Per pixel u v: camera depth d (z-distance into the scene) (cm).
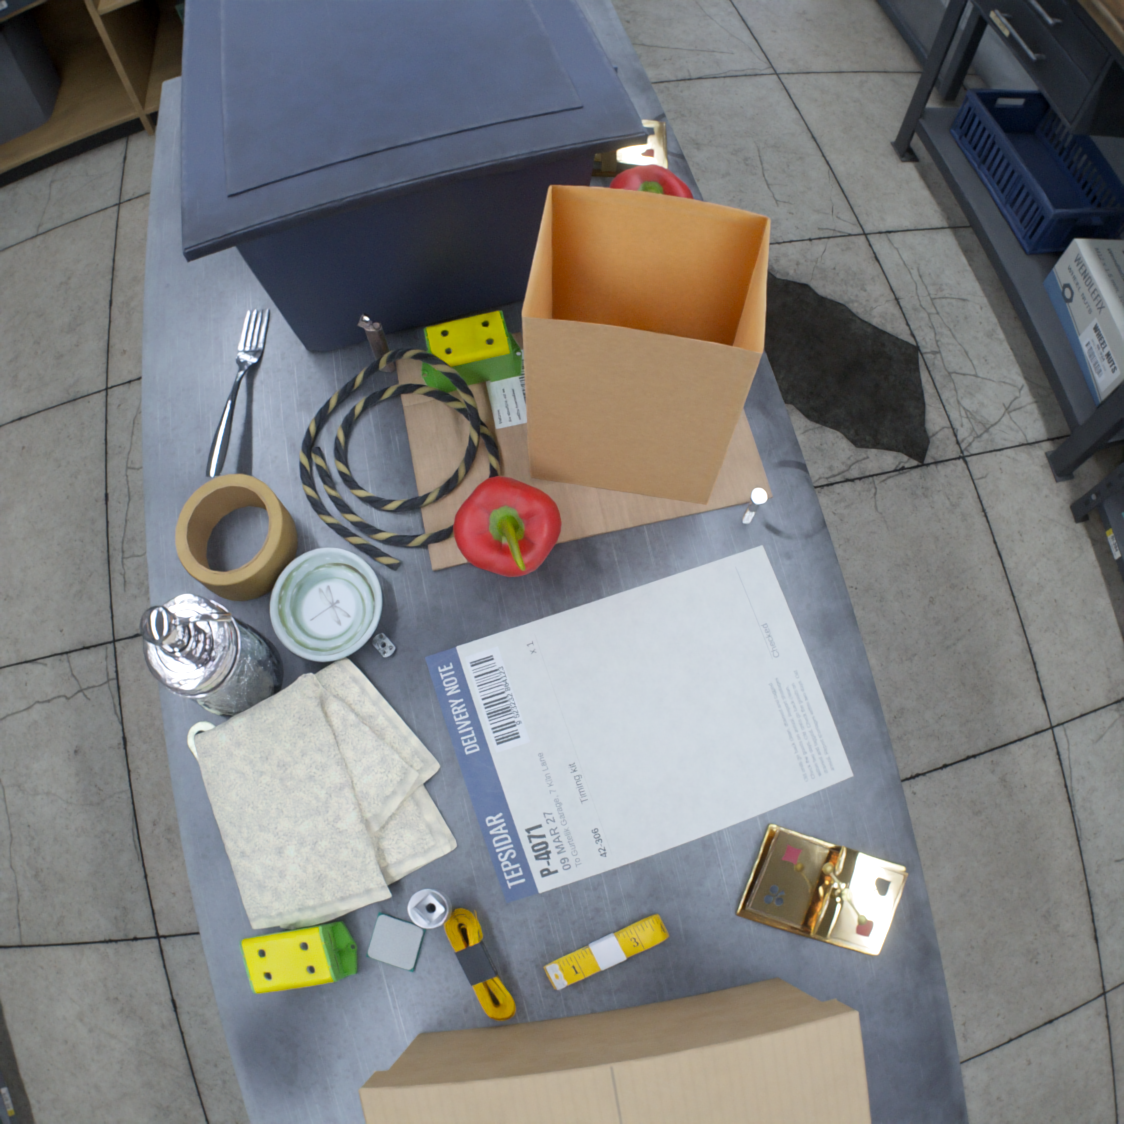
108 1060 139.5
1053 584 169.1
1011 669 163.8
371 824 67.4
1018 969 145.6
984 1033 141.9
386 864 67.3
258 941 61.7
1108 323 152.7
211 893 67.3
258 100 61.7
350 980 65.4
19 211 202.2
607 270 65.8
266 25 65.1
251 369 81.8
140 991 144.5
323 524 77.0
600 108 60.9
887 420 180.3
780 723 71.6
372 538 76.6
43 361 186.0
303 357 82.1
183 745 71.0
